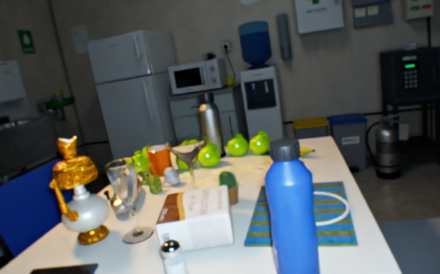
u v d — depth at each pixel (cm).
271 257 54.8
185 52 304.3
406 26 253.1
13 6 279.5
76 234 74.8
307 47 276.7
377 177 241.4
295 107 292.9
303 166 43.3
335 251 53.2
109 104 266.0
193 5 290.8
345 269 48.4
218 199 65.6
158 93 261.8
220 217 58.9
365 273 46.6
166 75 281.1
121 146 273.8
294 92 289.6
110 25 315.5
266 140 111.3
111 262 60.9
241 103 292.3
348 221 60.8
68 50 334.4
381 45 261.6
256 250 57.6
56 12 326.3
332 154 100.8
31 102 292.4
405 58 227.3
